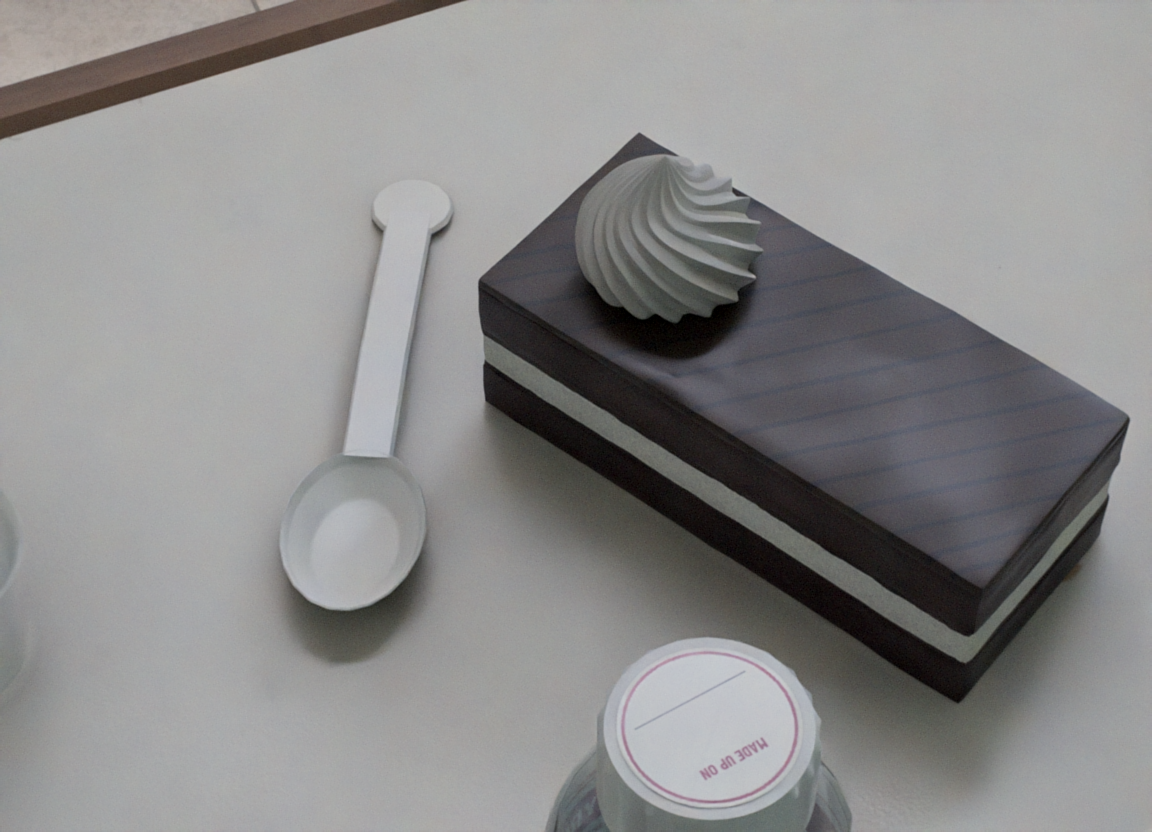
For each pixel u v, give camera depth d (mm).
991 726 509
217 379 561
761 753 381
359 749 506
